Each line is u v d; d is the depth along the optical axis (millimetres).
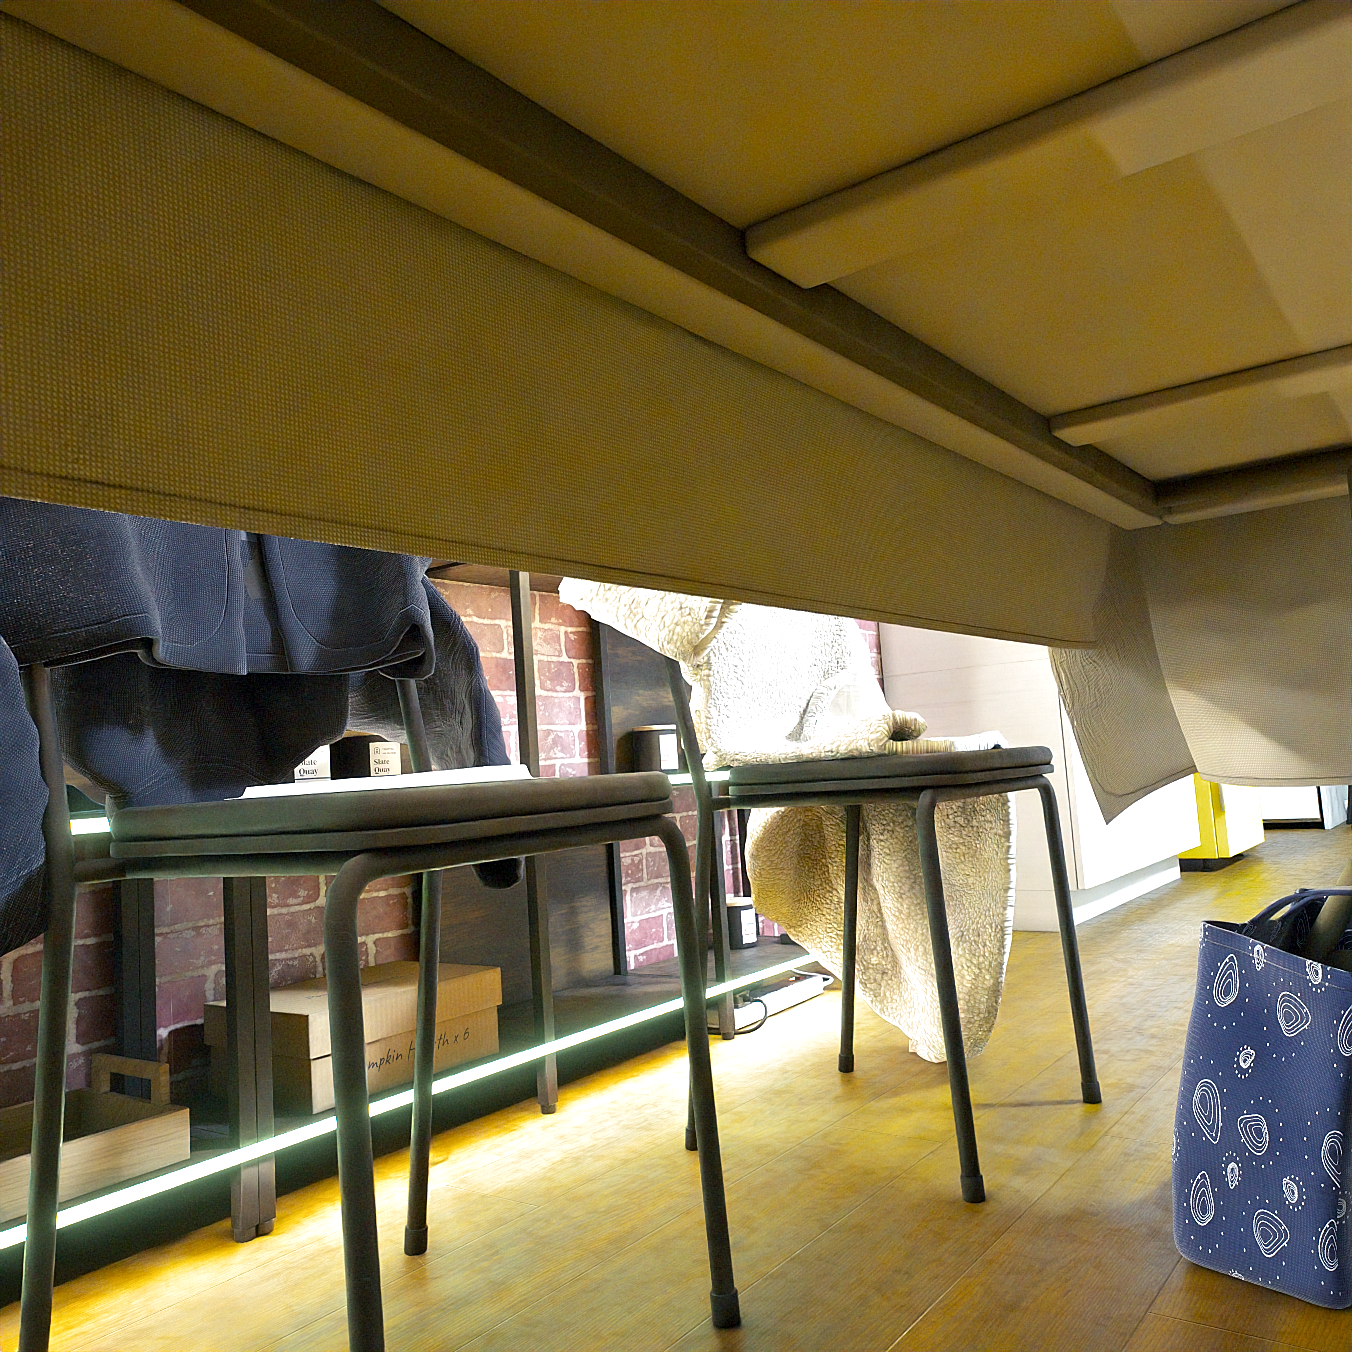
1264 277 690
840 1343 900
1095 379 858
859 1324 928
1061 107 484
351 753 1572
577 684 2082
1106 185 562
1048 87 476
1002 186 524
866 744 1272
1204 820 3819
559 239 528
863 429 842
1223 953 975
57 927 819
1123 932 2724
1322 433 1064
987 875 1565
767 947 2239
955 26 432
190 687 1058
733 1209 1181
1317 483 1218
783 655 1568
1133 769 1422
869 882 1679
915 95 474
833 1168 1279
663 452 636
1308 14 431
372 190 486
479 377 525
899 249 581
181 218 413
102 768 944
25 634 833
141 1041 1349
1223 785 3808
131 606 849
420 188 475
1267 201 592
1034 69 462
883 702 1664
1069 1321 913
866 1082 1606
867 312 688
